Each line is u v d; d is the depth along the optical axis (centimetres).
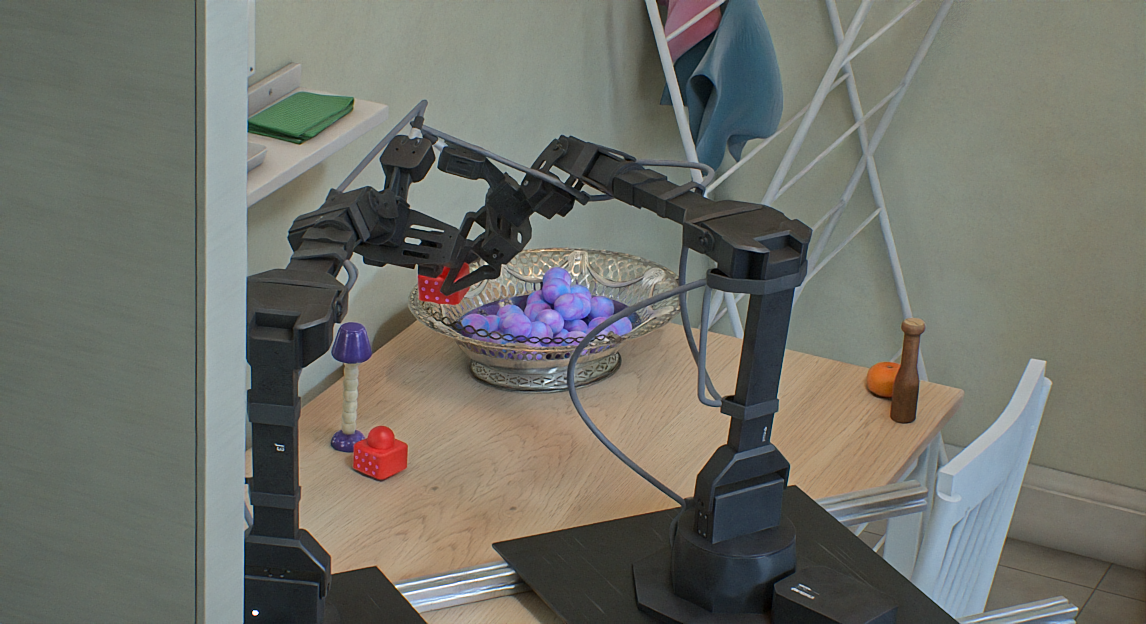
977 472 344.1
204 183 161.2
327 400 372.4
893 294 490.7
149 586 174.3
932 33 464.1
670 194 318.9
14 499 175.9
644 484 356.4
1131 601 480.6
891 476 361.8
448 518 346.6
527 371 375.2
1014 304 482.4
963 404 493.4
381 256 326.7
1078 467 489.3
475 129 403.7
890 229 481.0
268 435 290.0
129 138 162.1
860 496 350.5
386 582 325.8
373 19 368.4
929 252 484.9
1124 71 459.2
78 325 168.7
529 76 415.9
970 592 376.2
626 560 332.6
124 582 174.9
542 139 425.4
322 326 284.9
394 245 325.8
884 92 477.0
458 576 329.4
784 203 492.3
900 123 478.0
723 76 442.3
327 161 366.3
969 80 470.2
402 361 383.4
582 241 448.6
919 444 370.0
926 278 487.0
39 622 179.0
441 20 386.0
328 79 361.4
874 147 475.9
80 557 175.6
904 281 488.9
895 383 372.7
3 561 178.2
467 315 384.6
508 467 358.7
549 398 375.8
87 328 168.5
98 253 166.1
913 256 486.4
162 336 166.6
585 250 393.9
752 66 440.6
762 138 445.3
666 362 386.8
